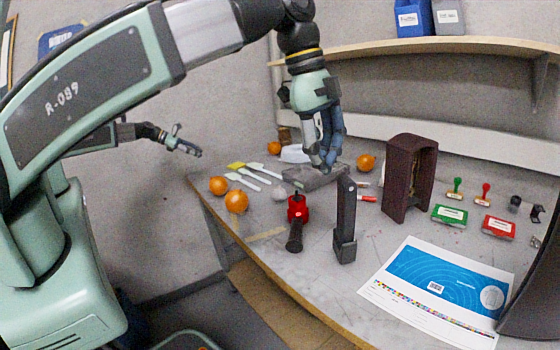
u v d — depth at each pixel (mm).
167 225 1050
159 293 1020
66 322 70
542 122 326
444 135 635
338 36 944
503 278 214
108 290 152
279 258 455
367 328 251
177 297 1096
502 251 279
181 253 1117
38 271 86
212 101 1135
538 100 327
